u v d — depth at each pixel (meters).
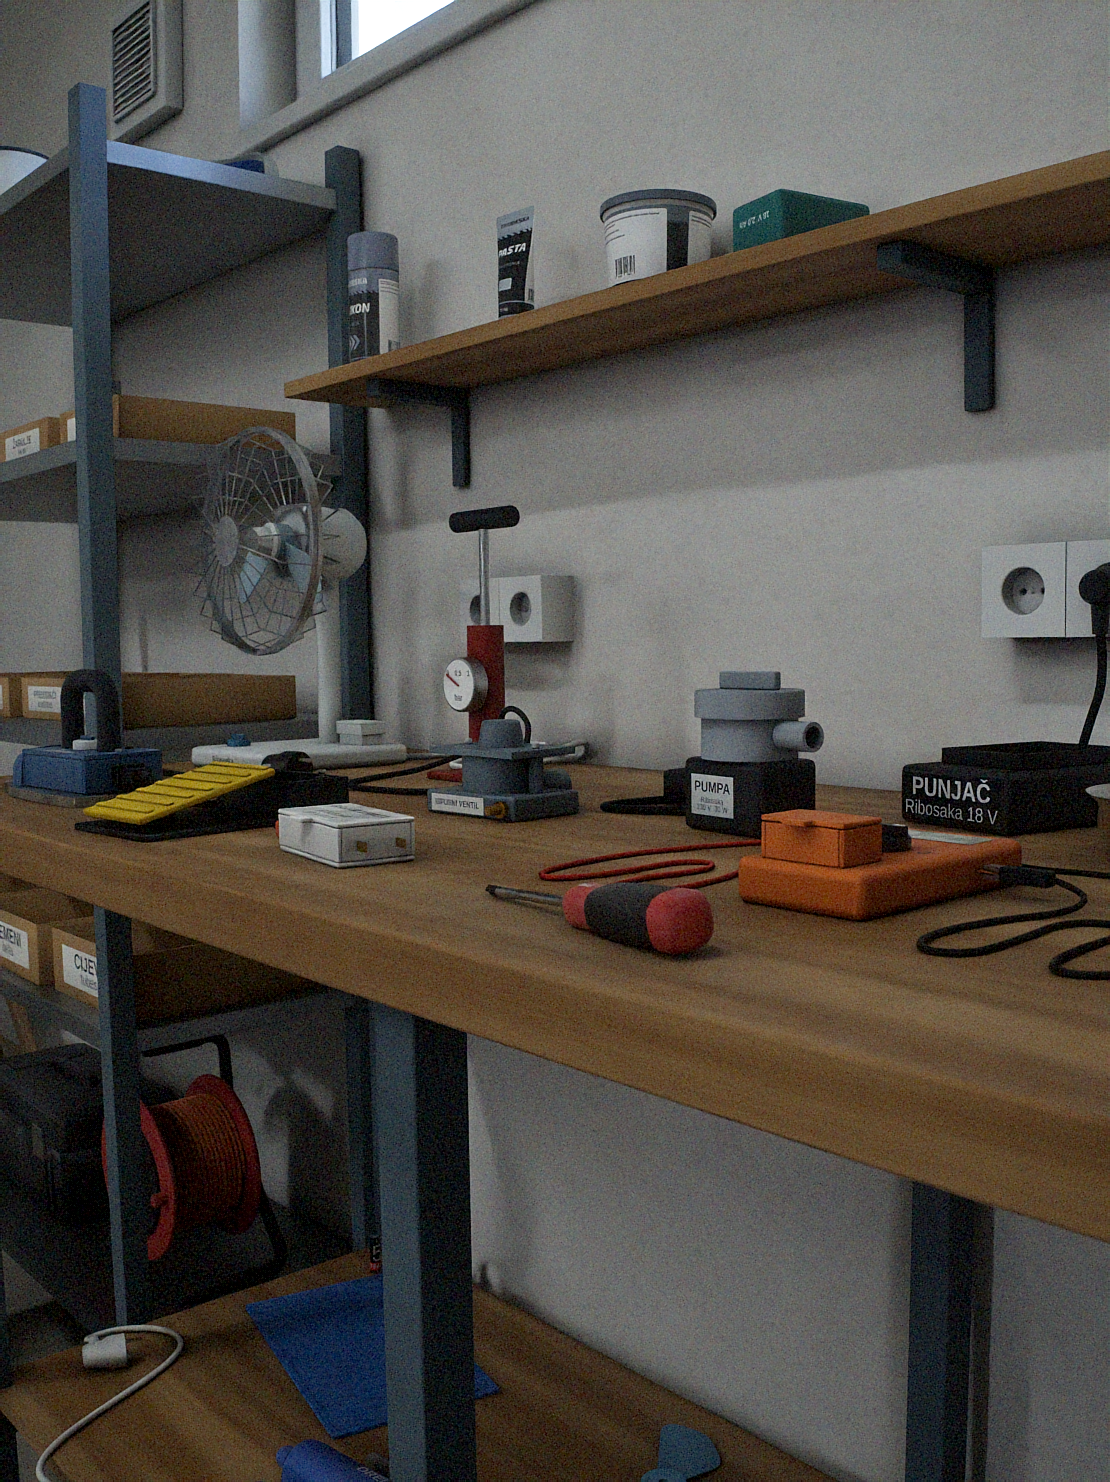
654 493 1.500
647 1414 1.451
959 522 1.218
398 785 1.390
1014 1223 1.219
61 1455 1.378
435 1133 0.803
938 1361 1.194
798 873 0.722
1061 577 1.095
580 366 1.575
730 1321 1.493
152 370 2.399
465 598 1.683
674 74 1.435
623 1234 1.615
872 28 1.247
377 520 1.902
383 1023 0.811
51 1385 1.513
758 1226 1.453
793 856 0.729
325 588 1.636
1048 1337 1.199
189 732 1.753
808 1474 1.336
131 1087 1.720
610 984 0.581
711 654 1.452
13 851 1.095
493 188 1.670
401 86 1.798
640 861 0.899
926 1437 1.208
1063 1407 1.191
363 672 1.916
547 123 1.589
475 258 1.705
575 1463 1.363
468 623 1.682
